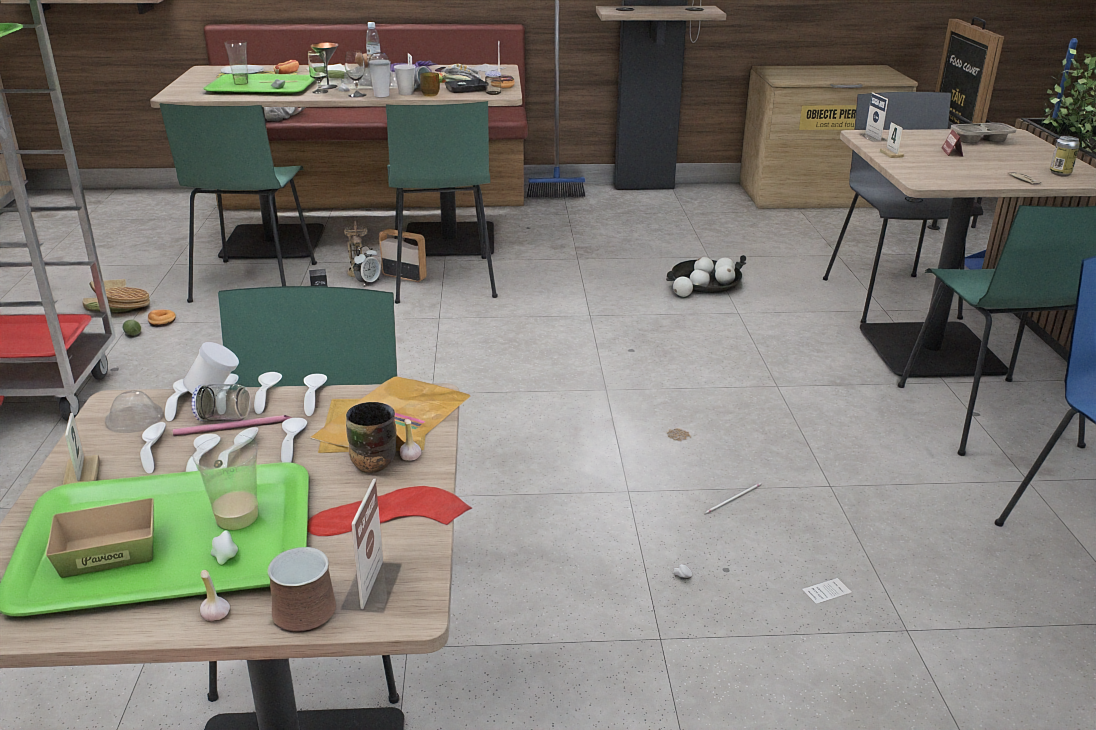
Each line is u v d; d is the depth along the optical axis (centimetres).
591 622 238.9
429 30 492.6
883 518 276.5
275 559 132.6
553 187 518.8
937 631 237.1
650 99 510.8
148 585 139.1
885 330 379.1
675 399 334.3
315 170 493.5
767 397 336.0
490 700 217.1
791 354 364.2
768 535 269.3
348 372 223.1
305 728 207.9
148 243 458.2
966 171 318.0
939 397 336.9
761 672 225.0
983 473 296.6
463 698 217.5
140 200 512.0
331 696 217.8
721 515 277.1
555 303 402.6
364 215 494.3
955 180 309.5
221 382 183.9
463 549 263.0
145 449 165.6
